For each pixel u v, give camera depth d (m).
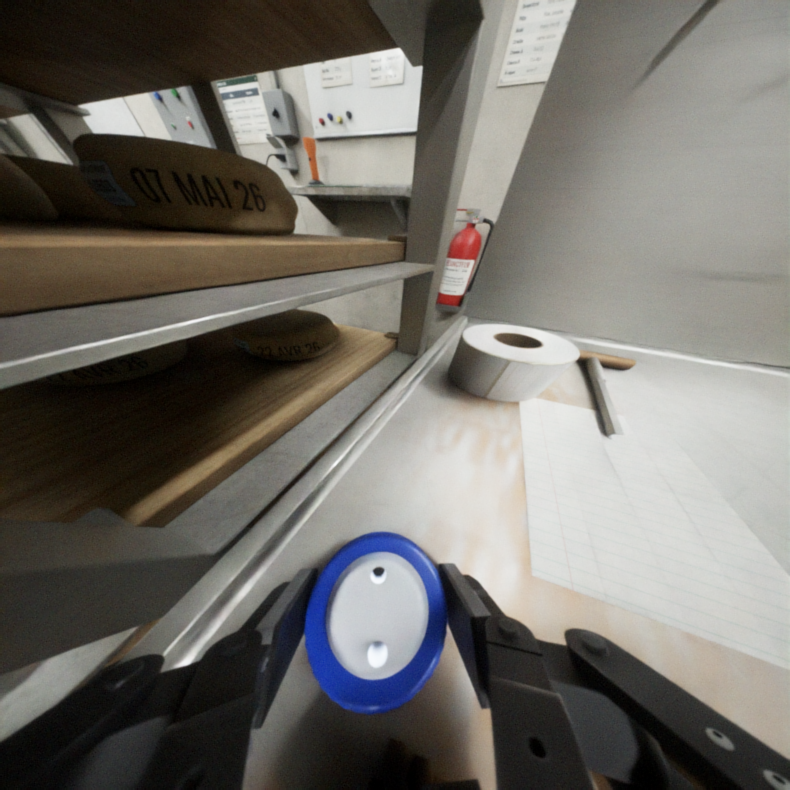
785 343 0.261
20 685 0.113
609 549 0.108
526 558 0.104
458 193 0.257
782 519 0.126
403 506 0.121
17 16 0.191
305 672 0.074
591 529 0.115
